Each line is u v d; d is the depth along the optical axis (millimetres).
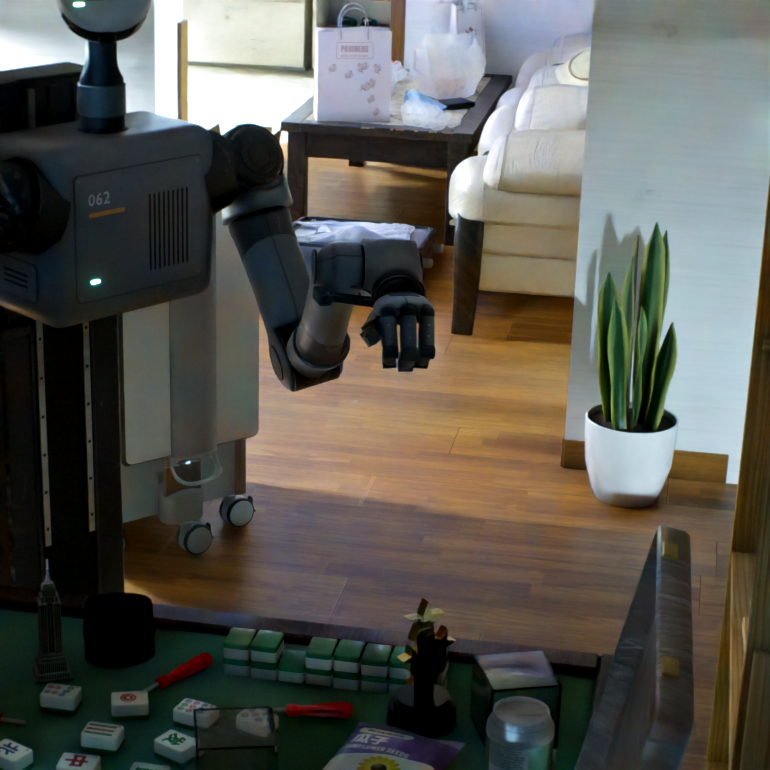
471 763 1838
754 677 2186
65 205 2270
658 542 1401
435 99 6982
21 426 2555
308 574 3958
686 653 1234
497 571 4000
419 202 7162
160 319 3747
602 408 4444
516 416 4923
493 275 5543
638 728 1369
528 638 3703
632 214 4326
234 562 4003
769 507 2130
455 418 4894
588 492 4437
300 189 6587
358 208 7042
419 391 5088
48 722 1886
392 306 2032
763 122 4192
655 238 4190
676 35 4160
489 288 5560
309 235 6288
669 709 1158
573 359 4481
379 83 6498
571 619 3789
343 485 4434
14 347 2509
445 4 7336
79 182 2276
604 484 4339
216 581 3910
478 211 5434
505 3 7490
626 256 4365
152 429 3819
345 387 5101
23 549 2618
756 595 2172
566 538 4176
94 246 2322
